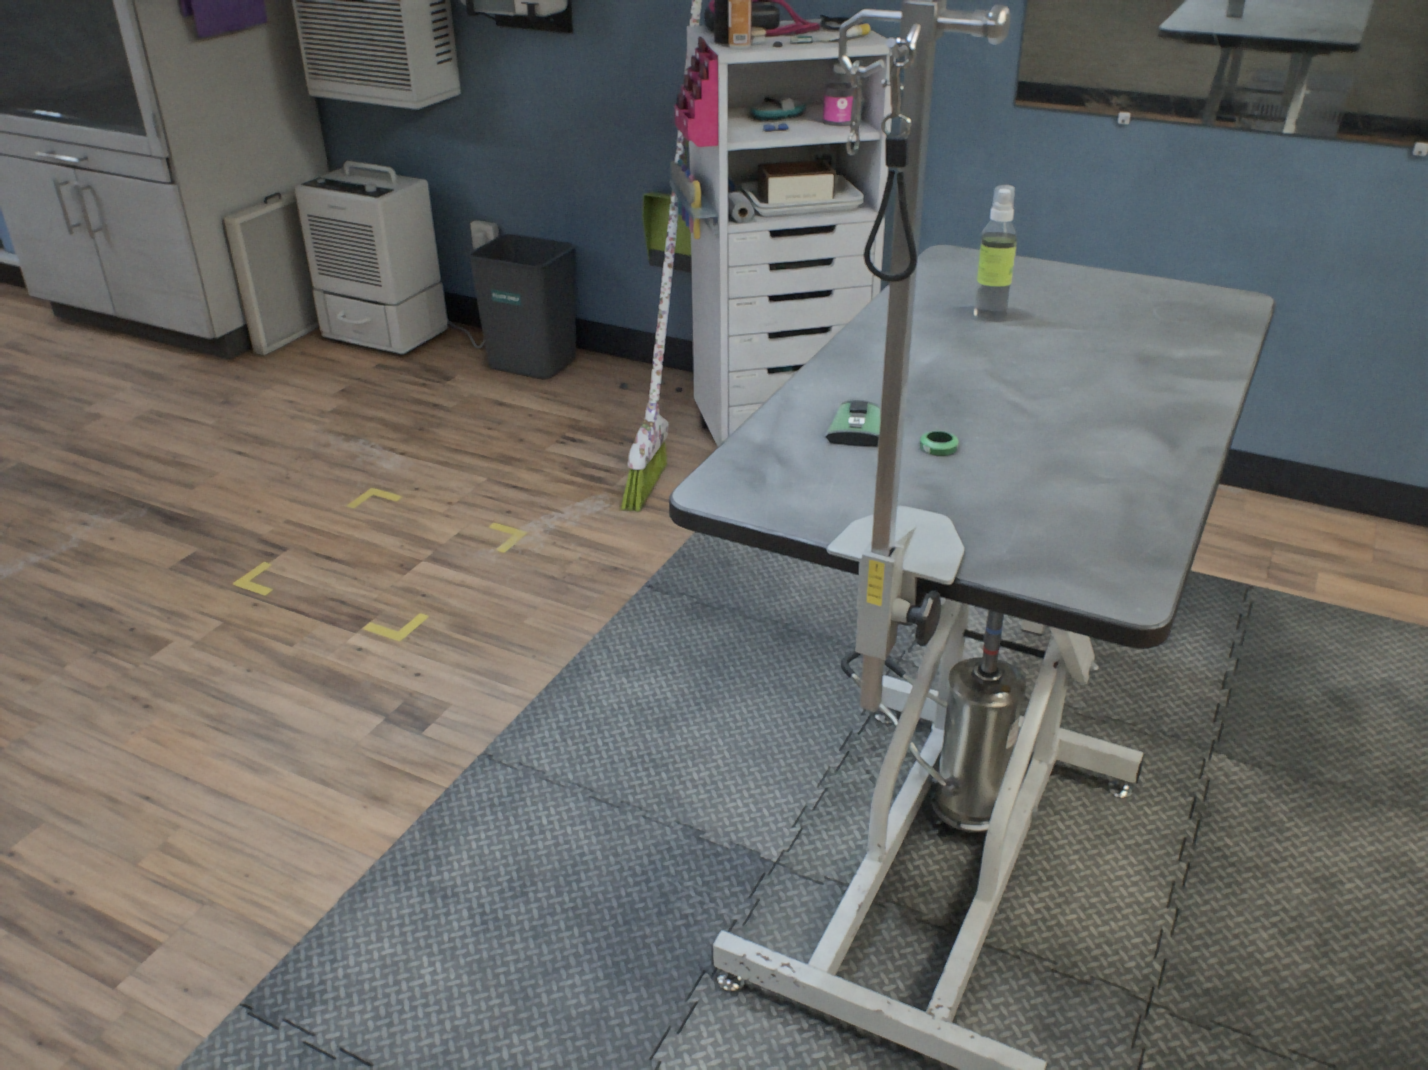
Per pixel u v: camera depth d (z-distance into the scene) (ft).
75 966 6.302
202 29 11.083
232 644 8.568
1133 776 7.108
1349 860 6.781
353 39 11.357
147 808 7.242
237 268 12.220
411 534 9.751
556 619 8.780
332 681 8.217
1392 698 7.925
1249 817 7.059
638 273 11.987
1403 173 8.630
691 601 8.895
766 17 9.279
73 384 12.130
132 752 7.650
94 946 6.407
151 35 10.865
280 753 7.630
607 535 9.713
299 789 7.364
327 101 12.721
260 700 8.059
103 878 6.794
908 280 3.495
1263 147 8.954
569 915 6.509
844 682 8.109
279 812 7.205
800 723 7.773
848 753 7.542
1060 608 3.944
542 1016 5.991
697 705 7.928
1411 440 9.465
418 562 9.413
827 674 8.181
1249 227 9.258
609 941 6.364
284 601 8.996
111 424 11.398
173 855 6.931
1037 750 7.023
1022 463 4.726
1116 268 9.858
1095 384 5.303
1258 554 9.403
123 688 8.175
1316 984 6.106
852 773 7.390
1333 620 8.634
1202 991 6.078
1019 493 4.537
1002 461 4.741
